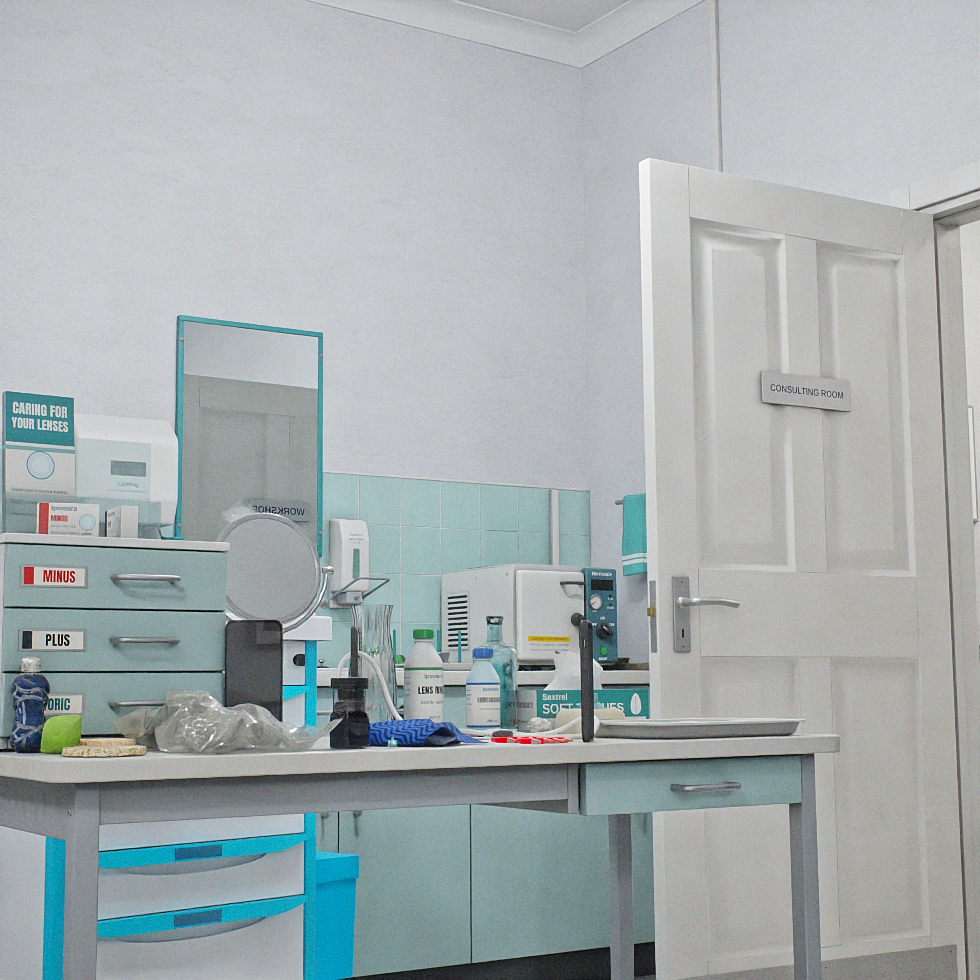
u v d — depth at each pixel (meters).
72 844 1.785
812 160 4.568
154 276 4.622
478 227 5.257
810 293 3.914
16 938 2.968
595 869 4.533
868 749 3.854
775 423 3.825
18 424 2.218
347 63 5.052
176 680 2.118
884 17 4.364
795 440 3.837
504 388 5.244
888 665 3.927
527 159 5.395
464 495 5.104
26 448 2.217
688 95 5.060
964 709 4.082
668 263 3.696
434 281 5.141
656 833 3.535
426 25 5.220
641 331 5.193
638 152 5.262
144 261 4.611
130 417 4.537
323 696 4.130
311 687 3.372
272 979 3.232
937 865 3.922
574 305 5.437
